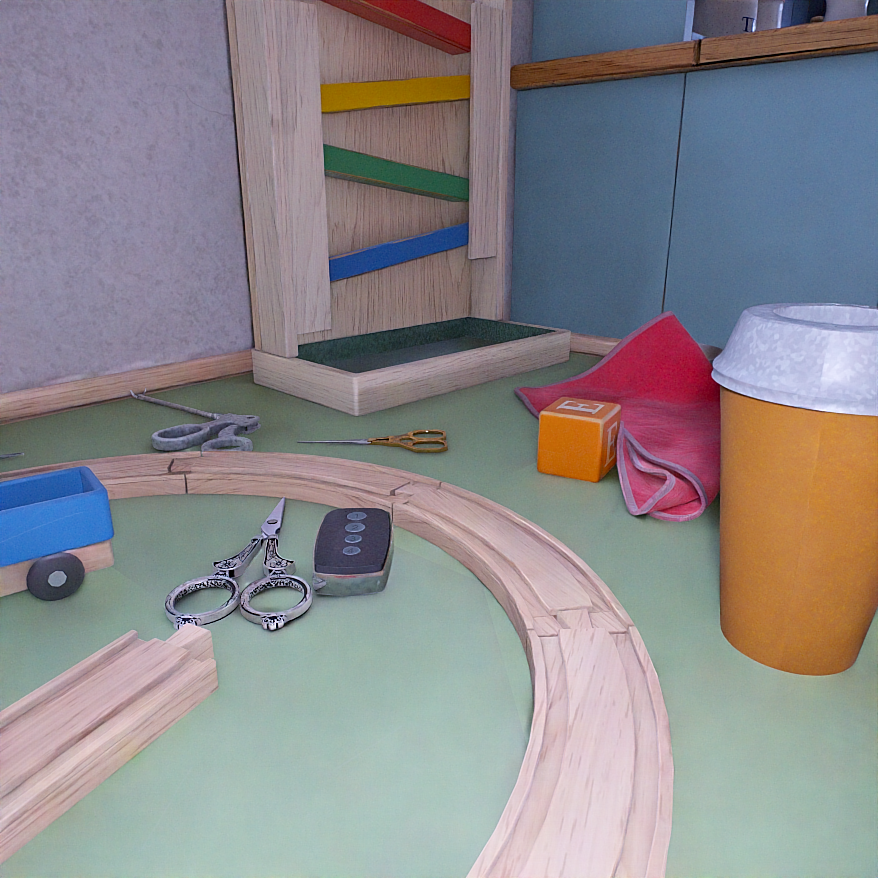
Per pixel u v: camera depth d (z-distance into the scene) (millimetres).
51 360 583
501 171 734
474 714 236
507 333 781
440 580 318
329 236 652
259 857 185
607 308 935
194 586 307
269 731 229
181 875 180
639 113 847
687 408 559
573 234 942
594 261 931
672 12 824
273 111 544
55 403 566
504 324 781
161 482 407
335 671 257
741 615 262
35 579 294
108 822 195
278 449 483
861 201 723
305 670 258
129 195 602
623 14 861
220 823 195
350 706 240
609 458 435
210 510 389
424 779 210
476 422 540
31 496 312
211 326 685
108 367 619
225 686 250
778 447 229
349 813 198
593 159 898
